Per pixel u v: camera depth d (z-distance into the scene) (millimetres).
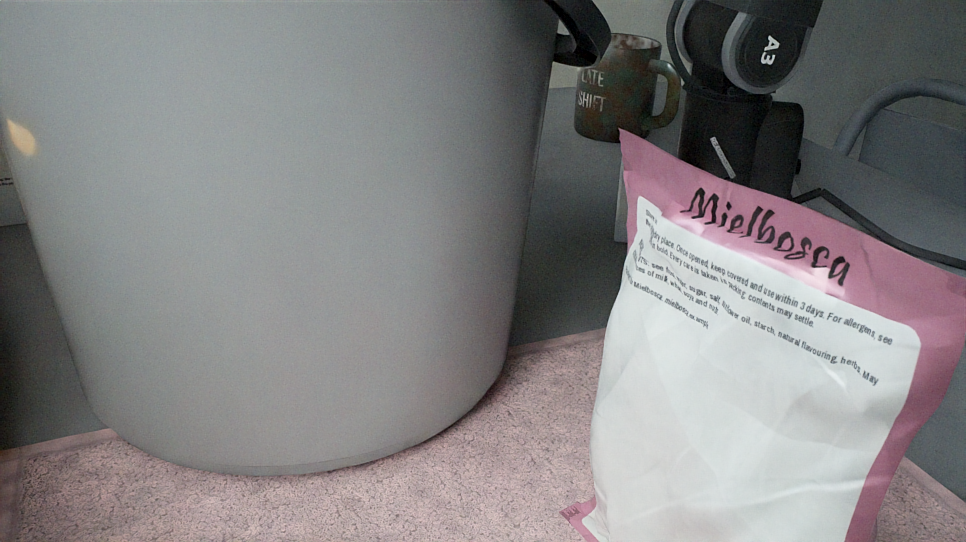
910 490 370
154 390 330
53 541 316
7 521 323
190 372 321
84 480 346
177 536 321
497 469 367
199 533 323
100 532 321
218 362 317
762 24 560
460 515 340
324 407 334
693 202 258
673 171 261
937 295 199
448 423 387
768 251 235
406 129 293
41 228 322
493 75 311
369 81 278
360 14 266
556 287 537
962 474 388
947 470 390
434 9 279
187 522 328
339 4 262
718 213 251
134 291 308
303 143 279
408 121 292
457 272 340
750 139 608
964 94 922
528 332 484
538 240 602
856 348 222
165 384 327
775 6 556
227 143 274
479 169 326
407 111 290
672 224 260
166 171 279
